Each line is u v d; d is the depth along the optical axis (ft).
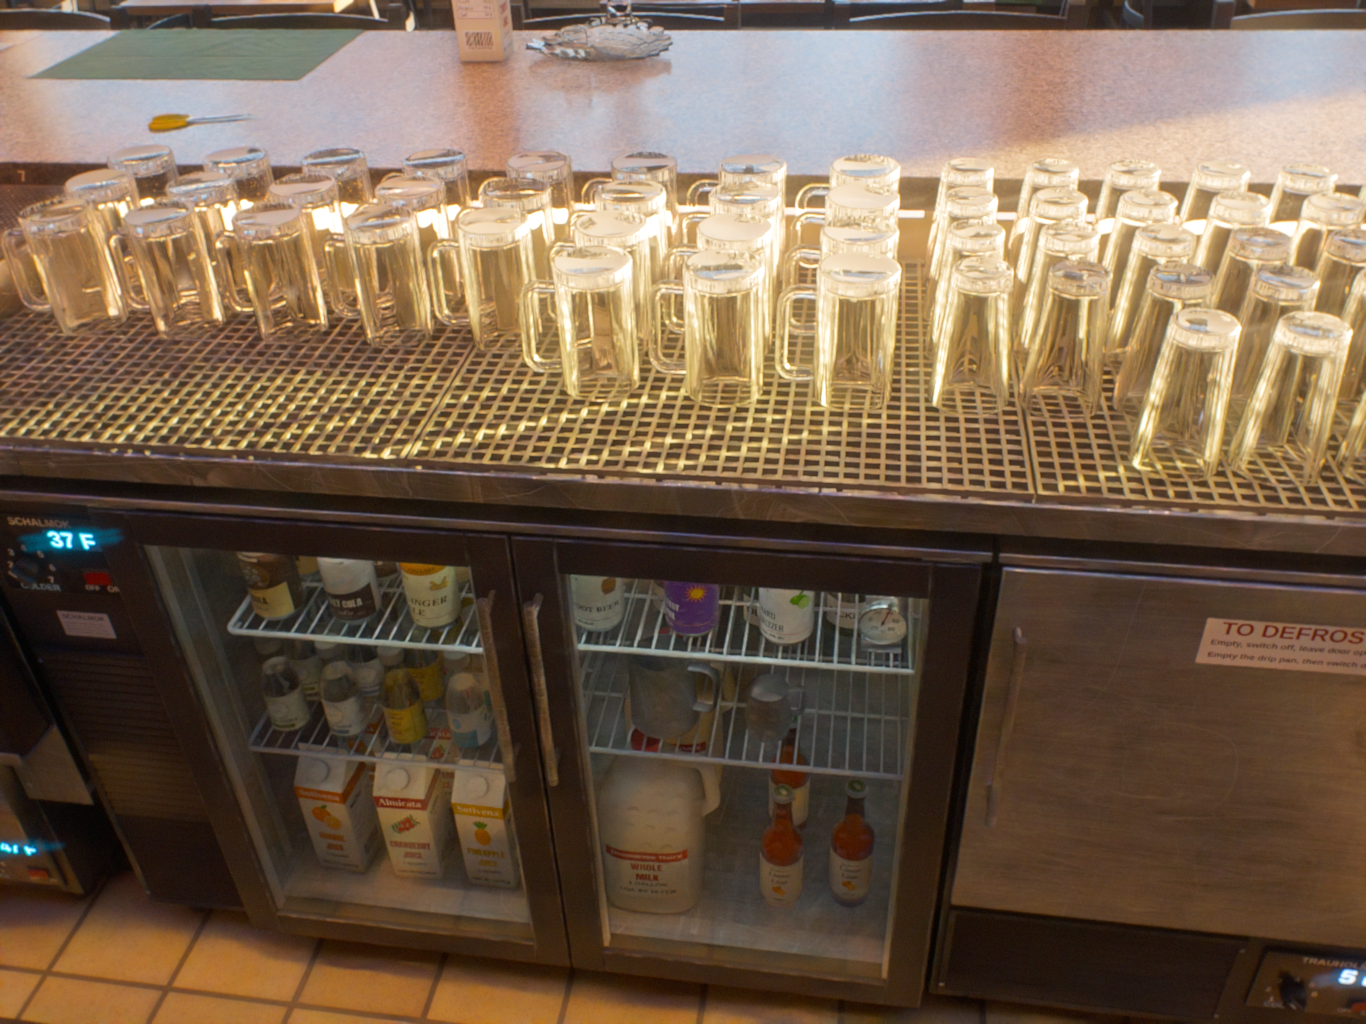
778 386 4.398
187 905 6.149
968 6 11.860
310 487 4.173
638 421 4.200
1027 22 7.616
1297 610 3.864
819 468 3.902
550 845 5.173
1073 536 3.798
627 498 3.986
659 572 4.188
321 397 4.433
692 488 3.921
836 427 4.179
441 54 6.918
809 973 5.441
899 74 6.237
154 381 4.591
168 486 4.442
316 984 5.970
